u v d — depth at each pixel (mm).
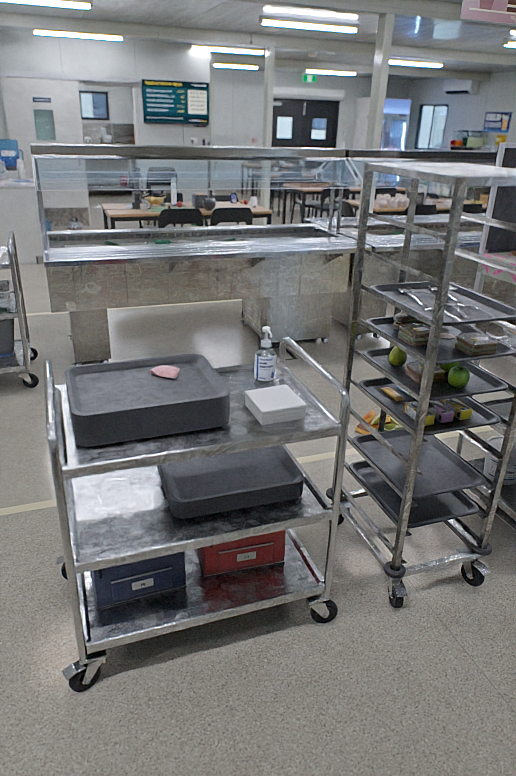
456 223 1579
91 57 8421
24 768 1602
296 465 1984
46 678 1859
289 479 1938
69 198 9040
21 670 1883
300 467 2092
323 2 4883
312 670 1916
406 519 2011
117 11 6269
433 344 1727
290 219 10623
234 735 1706
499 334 5081
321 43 7834
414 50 8305
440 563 2180
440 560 2192
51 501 2703
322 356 4479
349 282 4587
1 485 2810
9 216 6602
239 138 13749
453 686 1877
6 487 2796
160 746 1670
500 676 1917
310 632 2058
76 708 1769
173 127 9185
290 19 6294
